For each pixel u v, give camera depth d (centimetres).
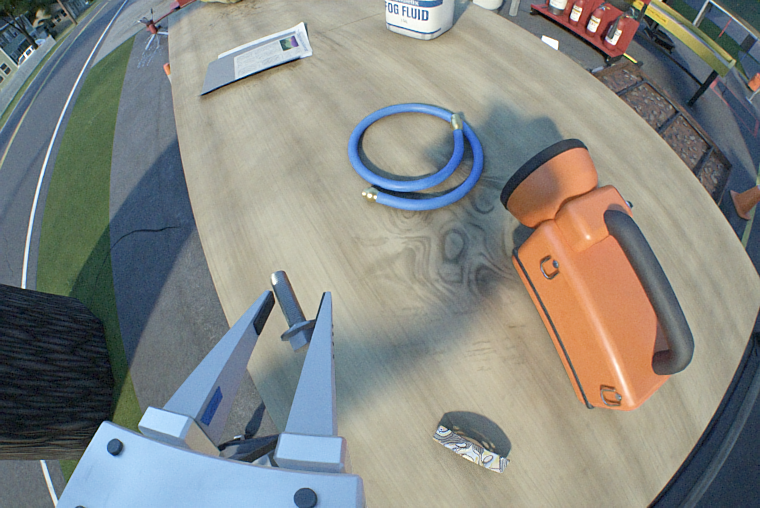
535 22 222.9
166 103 213.1
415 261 38.8
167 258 148.0
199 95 56.8
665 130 127.8
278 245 41.3
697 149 123.2
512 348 33.5
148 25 274.1
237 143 50.4
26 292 93.8
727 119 169.7
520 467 27.7
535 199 27.8
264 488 5.7
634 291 23.8
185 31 82.8
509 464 28.0
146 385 120.2
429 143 46.3
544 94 50.2
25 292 92.9
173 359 125.4
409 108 48.1
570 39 210.2
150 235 155.7
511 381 32.0
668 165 42.1
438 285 37.4
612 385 22.1
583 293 24.6
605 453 26.4
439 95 50.9
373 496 28.0
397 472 29.0
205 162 49.5
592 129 46.1
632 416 27.6
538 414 30.0
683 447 23.6
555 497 25.3
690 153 122.0
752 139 158.6
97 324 130.3
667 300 18.2
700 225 36.6
